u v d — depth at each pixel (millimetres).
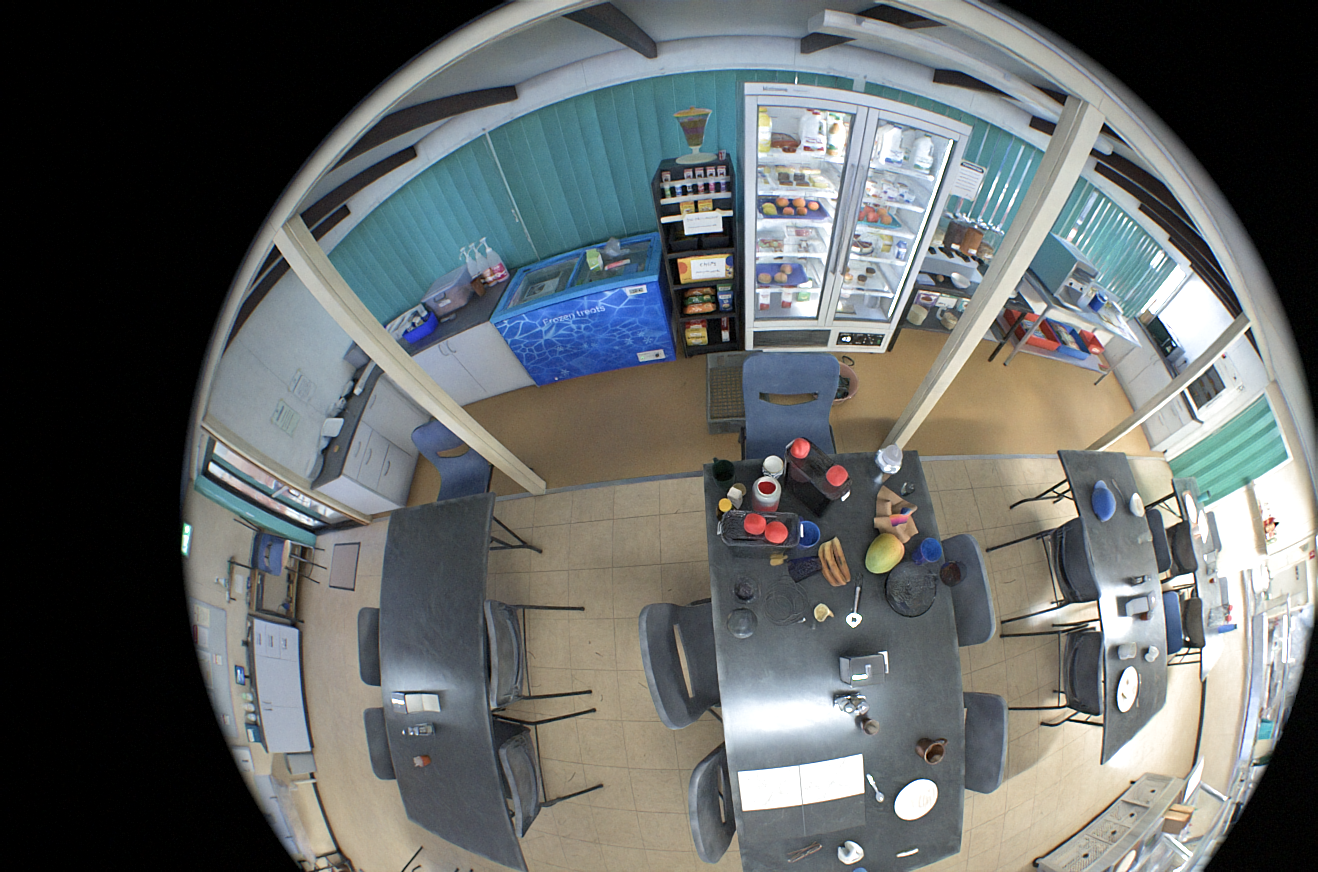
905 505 1276
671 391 2346
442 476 1629
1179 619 1005
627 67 663
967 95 709
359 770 1191
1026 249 653
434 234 1214
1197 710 1268
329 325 1104
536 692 1695
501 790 895
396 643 1054
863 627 1154
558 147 1052
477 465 1656
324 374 1216
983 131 925
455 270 1503
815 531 1192
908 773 973
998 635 1819
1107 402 2549
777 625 1155
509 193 1265
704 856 805
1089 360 2398
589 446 2208
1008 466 2202
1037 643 1786
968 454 2222
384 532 1984
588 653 1791
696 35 503
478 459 1636
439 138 562
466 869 1097
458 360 1839
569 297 1640
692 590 1920
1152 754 1272
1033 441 2289
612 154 1221
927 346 2558
